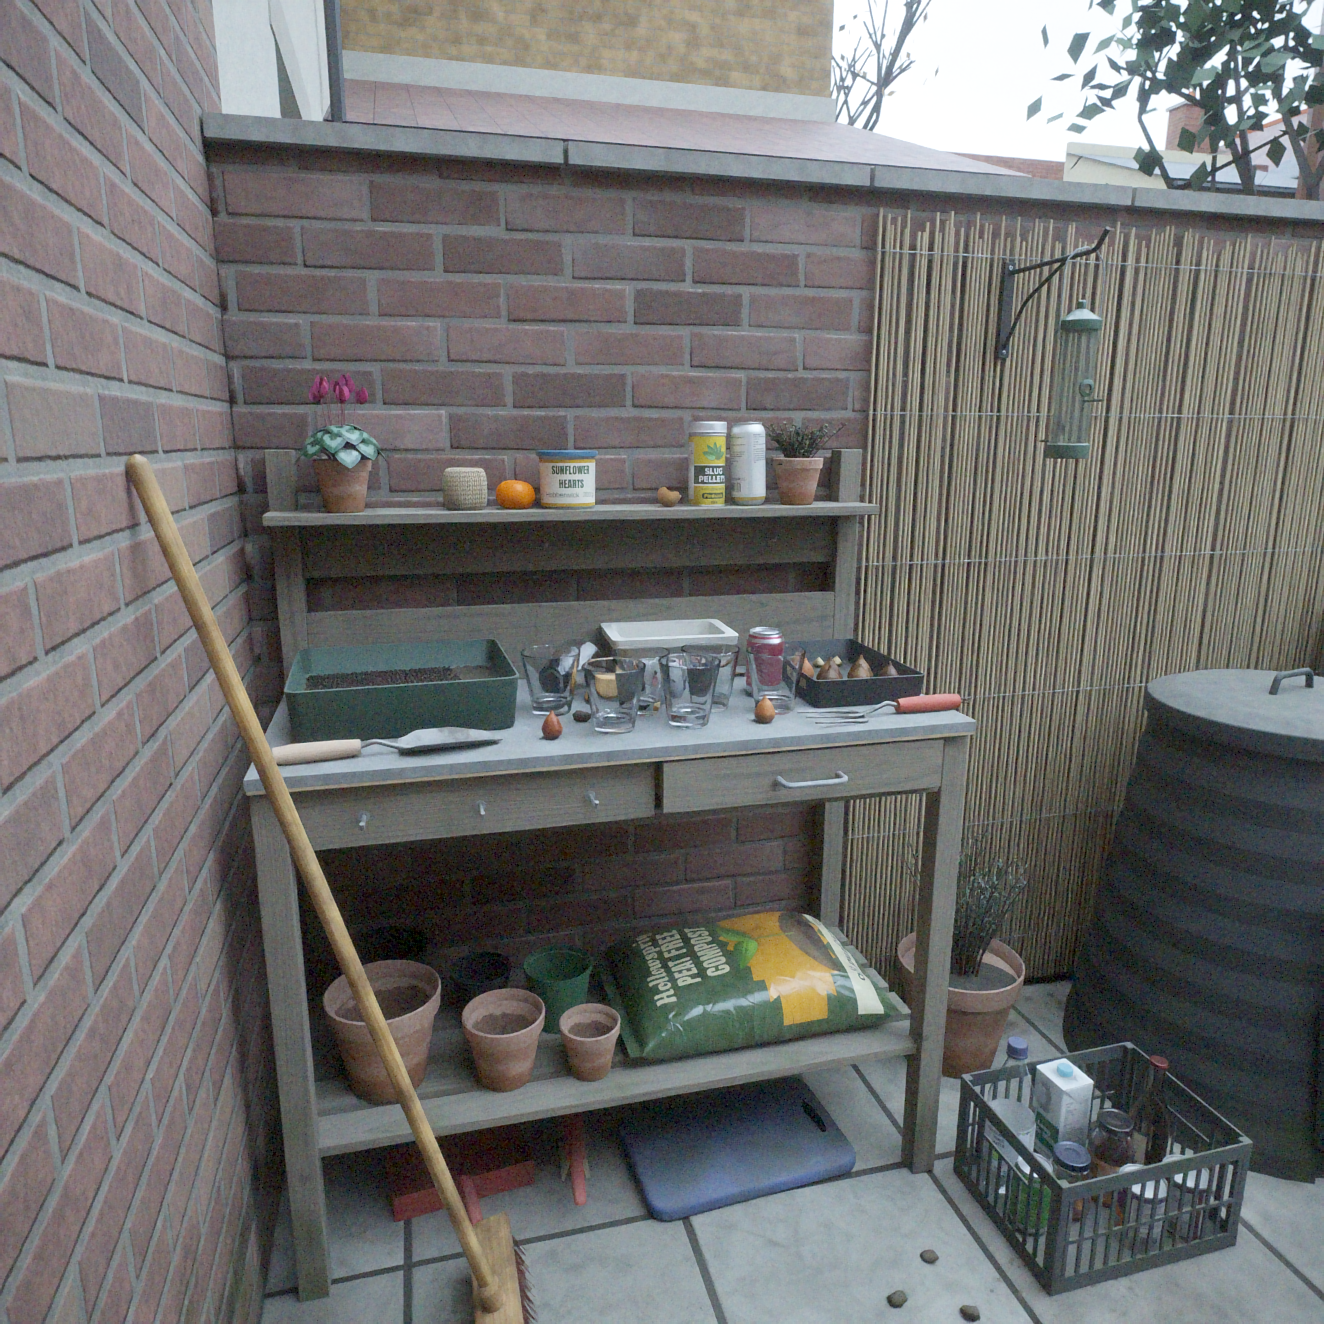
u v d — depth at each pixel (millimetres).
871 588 1952
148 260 1123
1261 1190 1677
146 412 1077
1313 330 2086
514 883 1913
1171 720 1804
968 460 1942
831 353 1837
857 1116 1858
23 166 757
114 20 1037
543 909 1941
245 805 1536
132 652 974
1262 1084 1700
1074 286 1917
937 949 1613
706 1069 1599
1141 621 2141
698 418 1799
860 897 2110
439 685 1408
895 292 1822
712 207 1721
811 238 1780
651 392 1766
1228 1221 1543
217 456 1468
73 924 773
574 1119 1760
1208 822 1738
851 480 1849
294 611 1641
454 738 1391
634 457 1785
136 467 980
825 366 1840
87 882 809
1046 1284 1474
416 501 1702
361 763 1307
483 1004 1602
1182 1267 1521
